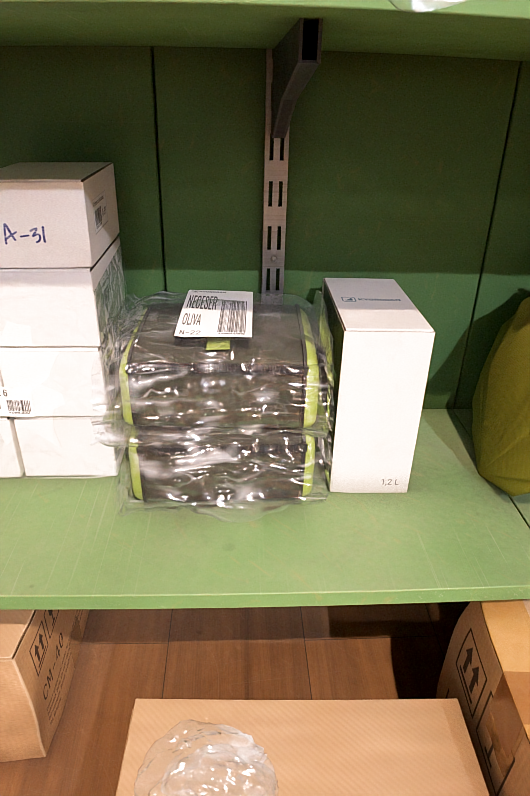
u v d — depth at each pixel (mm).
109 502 593
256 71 592
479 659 509
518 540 555
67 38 481
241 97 603
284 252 673
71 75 585
